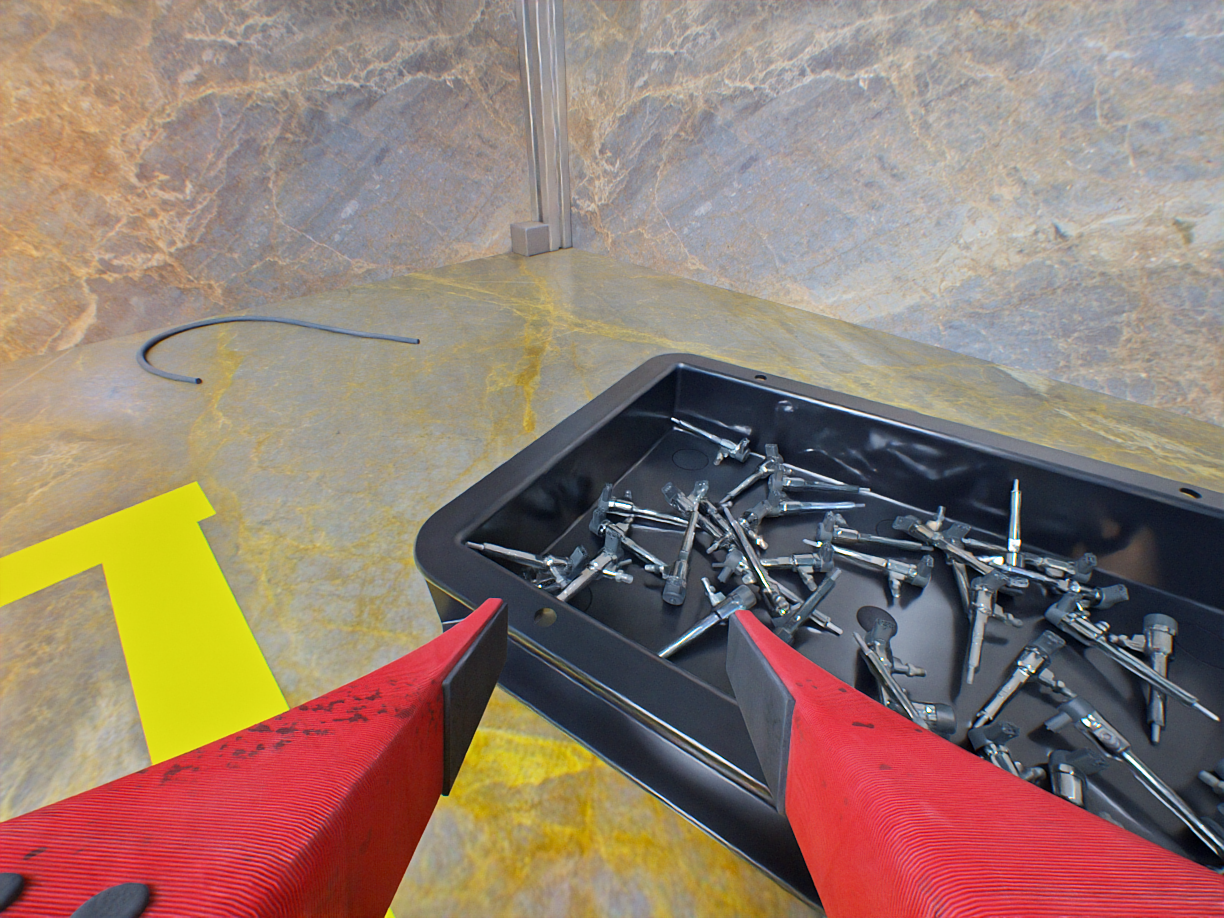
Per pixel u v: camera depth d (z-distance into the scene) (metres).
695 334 0.459
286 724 0.058
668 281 0.590
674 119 0.526
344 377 0.384
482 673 0.091
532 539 0.207
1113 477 0.197
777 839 0.134
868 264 0.454
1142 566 0.203
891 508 0.244
